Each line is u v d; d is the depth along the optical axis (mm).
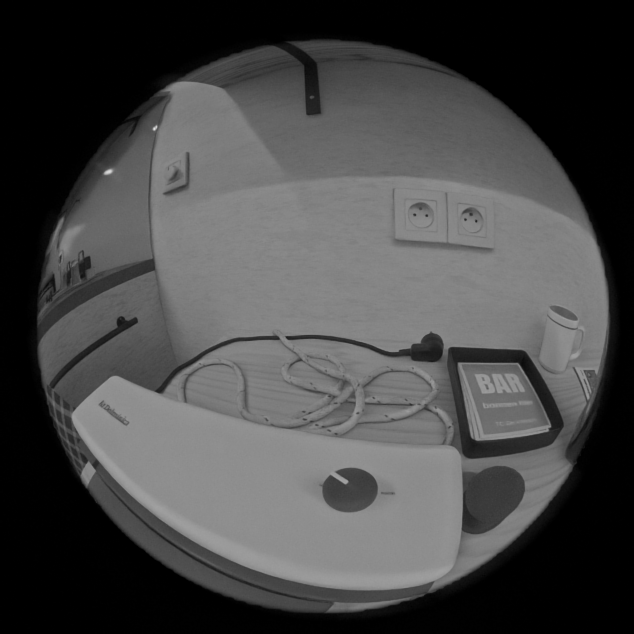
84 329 344
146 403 188
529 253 329
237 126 370
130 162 438
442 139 302
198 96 338
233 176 415
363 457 143
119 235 536
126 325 425
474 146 288
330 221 410
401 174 350
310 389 323
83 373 335
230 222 453
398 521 98
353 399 305
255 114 353
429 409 278
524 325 377
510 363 329
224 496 115
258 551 83
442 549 73
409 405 292
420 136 312
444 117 280
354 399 305
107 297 407
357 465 138
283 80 307
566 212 253
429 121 293
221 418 178
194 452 145
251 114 354
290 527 100
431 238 368
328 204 399
